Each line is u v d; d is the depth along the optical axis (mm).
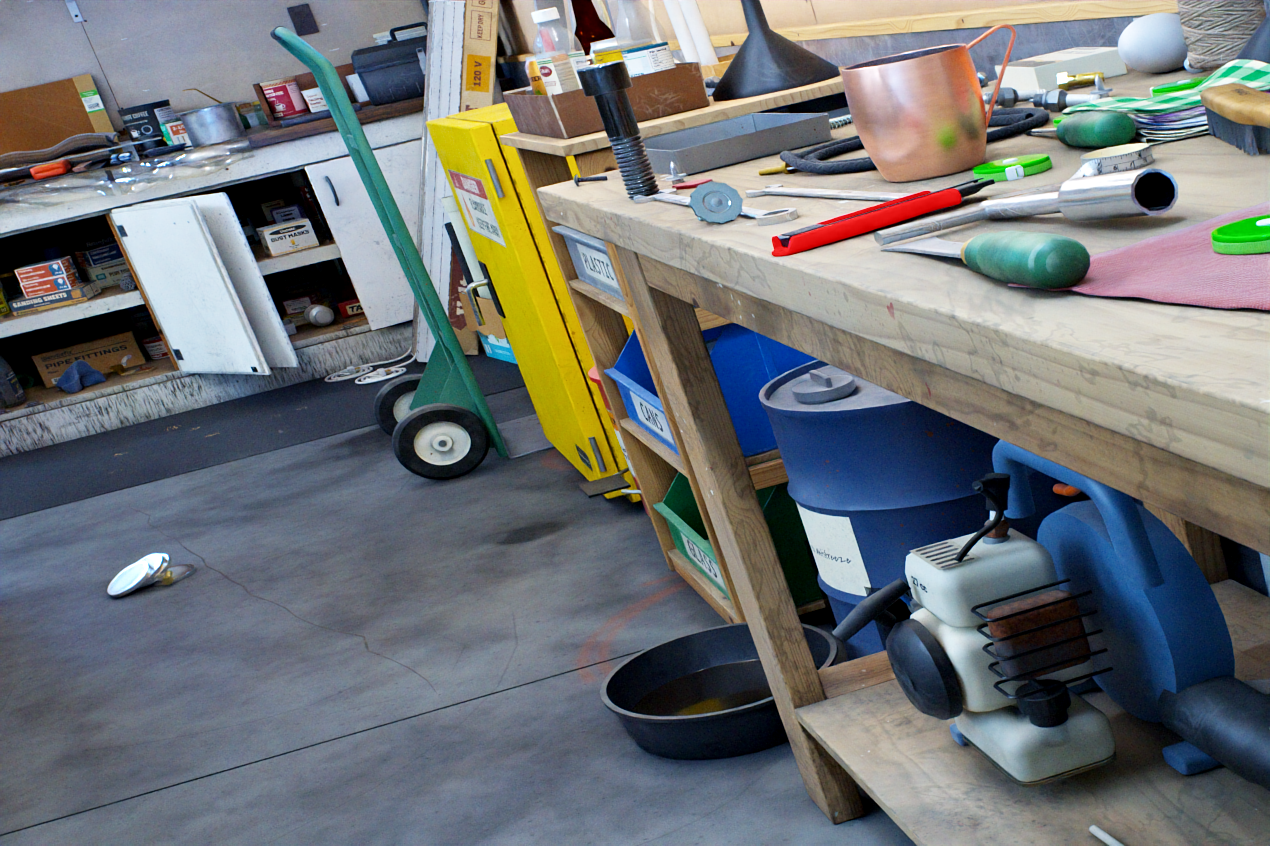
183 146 5127
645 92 2299
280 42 3792
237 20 5803
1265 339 649
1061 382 719
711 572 2640
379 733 2482
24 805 2500
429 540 3376
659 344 1775
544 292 3090
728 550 1874
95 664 3064
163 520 3989
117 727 2732
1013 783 1625
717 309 1482
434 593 3050
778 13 2829
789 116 1709
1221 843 1451
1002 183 1156
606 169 2242
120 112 5629
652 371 2331
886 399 2119
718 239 1181
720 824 2002
